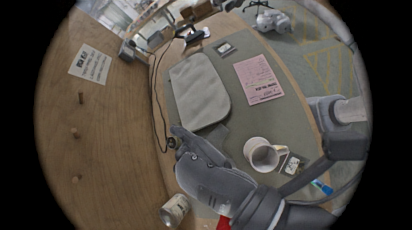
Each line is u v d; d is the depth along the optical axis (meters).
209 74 0.389
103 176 0.202
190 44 0.497
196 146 0.112
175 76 0.466
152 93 0.551
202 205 0.329
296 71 0.895
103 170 0.211
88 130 0.208
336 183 0.494
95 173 0.184
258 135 0.300
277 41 1.023
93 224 0.106
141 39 2.831
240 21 0.392
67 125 0.150
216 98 0.365
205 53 0.437
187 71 0.441
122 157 0.292
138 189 0.290
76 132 0.143
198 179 0.085
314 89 0.783
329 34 0.654
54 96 0.122
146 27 2.990
